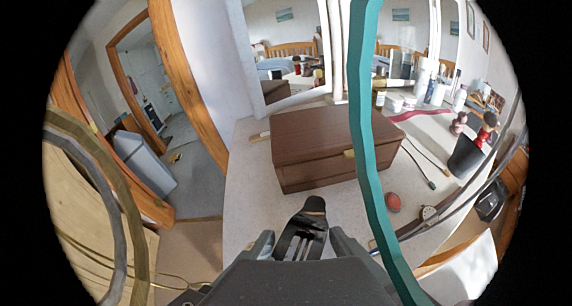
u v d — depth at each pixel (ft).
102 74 2.158
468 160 0.355
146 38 5.002
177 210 3.354
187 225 2.973
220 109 1.274
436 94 0.983
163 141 6.353
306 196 0.624
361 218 0.493
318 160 0.510
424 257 0.274
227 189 0.719
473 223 1.156
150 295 1.149
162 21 0.535
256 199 0.651
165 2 0.415
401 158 0.666
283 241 0.362
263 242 0.321
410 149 0.697
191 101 1.103
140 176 2.876
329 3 0.627
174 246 2.479
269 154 0.876
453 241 1.272
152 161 3.186
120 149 2.201
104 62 1.904
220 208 3.329
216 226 2.942
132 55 5.184
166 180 3.717
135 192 2.030
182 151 5.767
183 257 2.277
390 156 0.564
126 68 4.935
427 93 1.002
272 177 0.739
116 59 2.311
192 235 2.754
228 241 0.502
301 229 0.394
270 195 0.658
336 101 1.146
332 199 0.588
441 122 0.830
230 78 1.103
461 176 0.406
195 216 3.183
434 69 0.786
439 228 0.323
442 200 0.399
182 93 1.025
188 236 2.728
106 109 3.236
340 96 1.165
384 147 0.513
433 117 0.904
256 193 0.677
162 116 9.829
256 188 0.700
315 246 0.337
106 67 2.118
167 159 5.533
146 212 2.211
